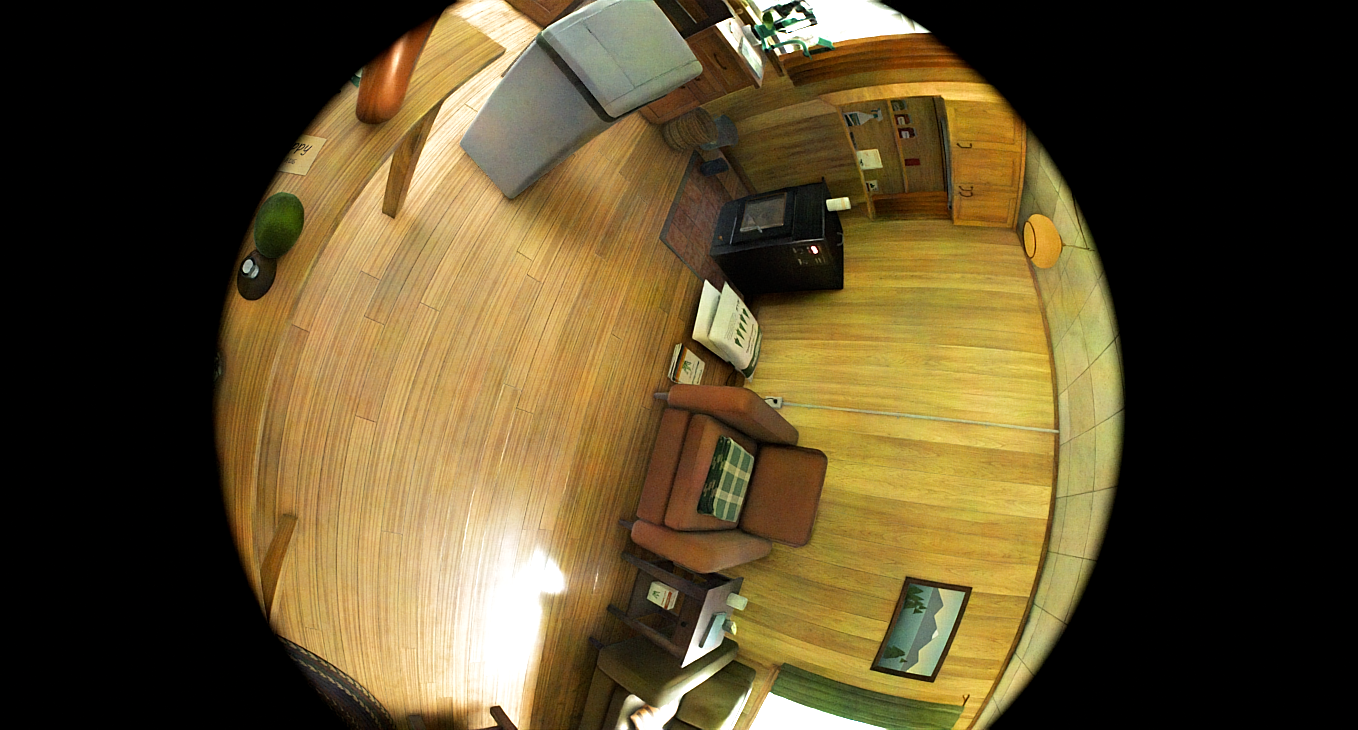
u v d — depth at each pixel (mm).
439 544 938
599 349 1469
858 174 1872
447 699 838
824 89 1280
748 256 1911
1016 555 950
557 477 1347
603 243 1409
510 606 1161
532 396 1230
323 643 481
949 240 1630
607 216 1403
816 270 1821
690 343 1994
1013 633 764
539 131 700
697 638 1286
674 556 1322
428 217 800
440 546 941
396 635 741
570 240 1272
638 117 1436
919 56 675
